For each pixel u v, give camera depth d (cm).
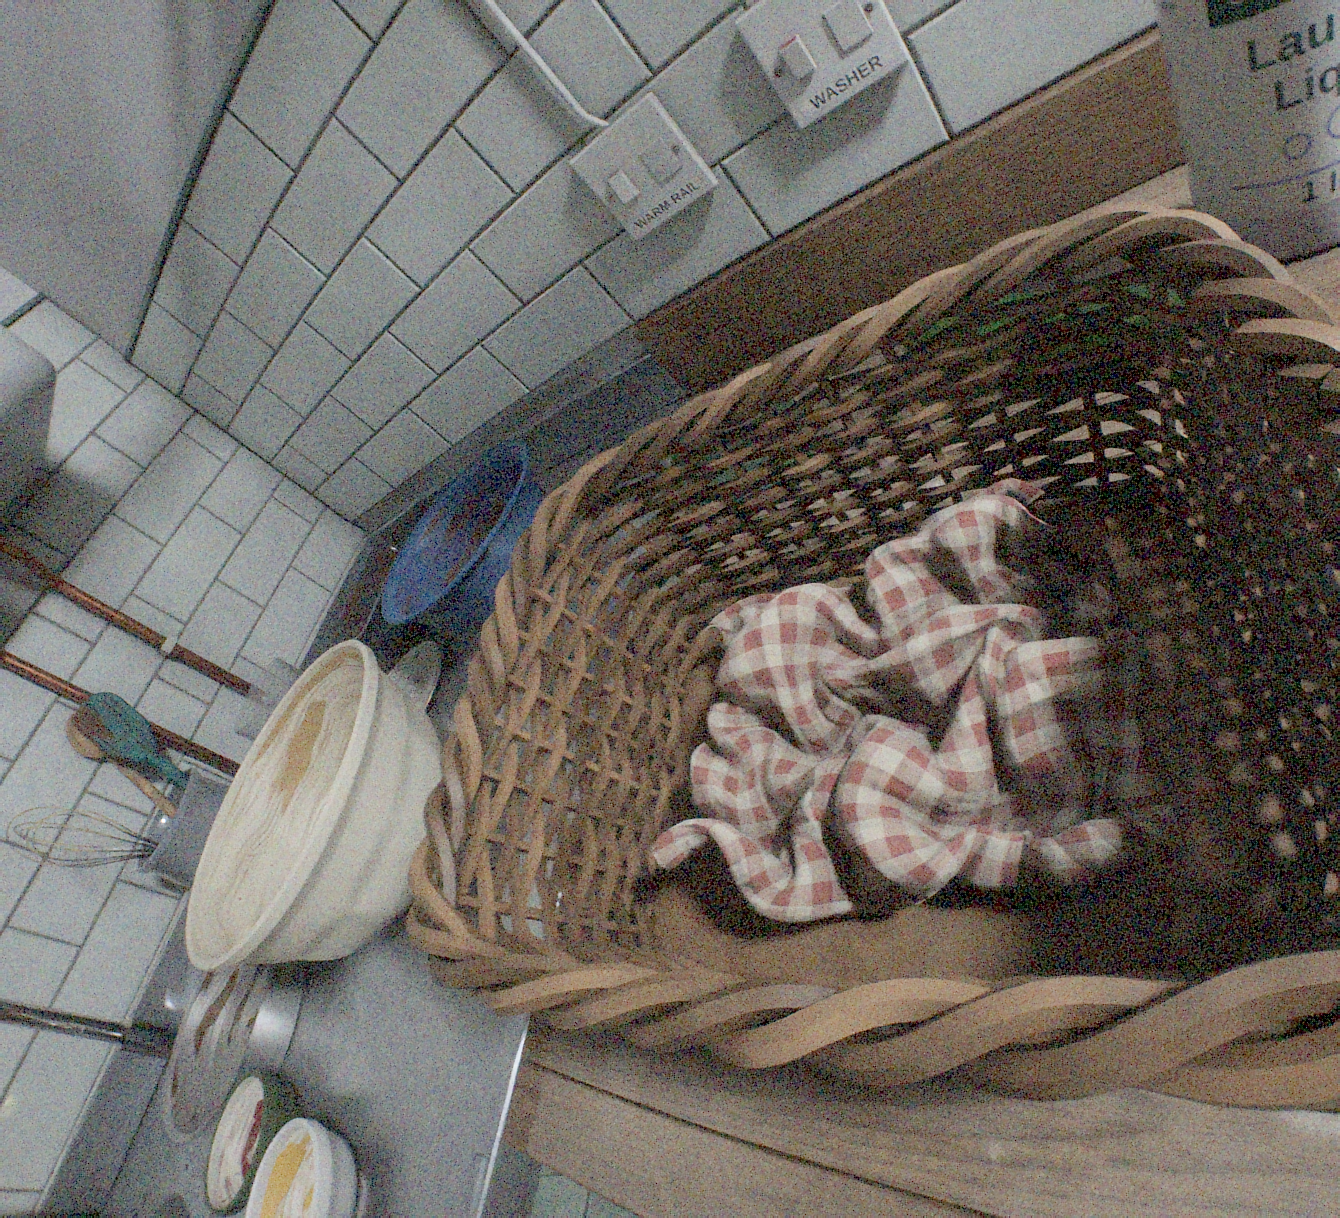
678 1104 24.7
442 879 23.5
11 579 59.7
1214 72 22.9
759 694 28.6
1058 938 19.2
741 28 35.6
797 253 48.2
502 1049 32.4
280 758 52.8
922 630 24.3
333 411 75.3
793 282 50.4
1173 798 19.2
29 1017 47.6
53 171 52.9
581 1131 26.6
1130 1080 8.1
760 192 45.7
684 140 42.5
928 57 35.7
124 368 73.4
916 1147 18.7
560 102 42.4
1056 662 20.2
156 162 51.0
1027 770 21.0
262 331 65.9
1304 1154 12.9
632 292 55.5
